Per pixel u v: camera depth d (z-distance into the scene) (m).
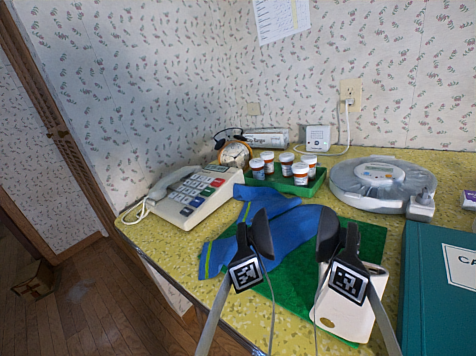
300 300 0.253
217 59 0.849
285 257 0.323
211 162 0.836
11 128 1.221
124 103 0.590
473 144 0.508
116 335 0.932
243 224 0.144
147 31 0.605
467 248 0.235
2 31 0.852
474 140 0.503
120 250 1.546
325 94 0.707
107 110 0.557
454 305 0.184
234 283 0.116
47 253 1.451
